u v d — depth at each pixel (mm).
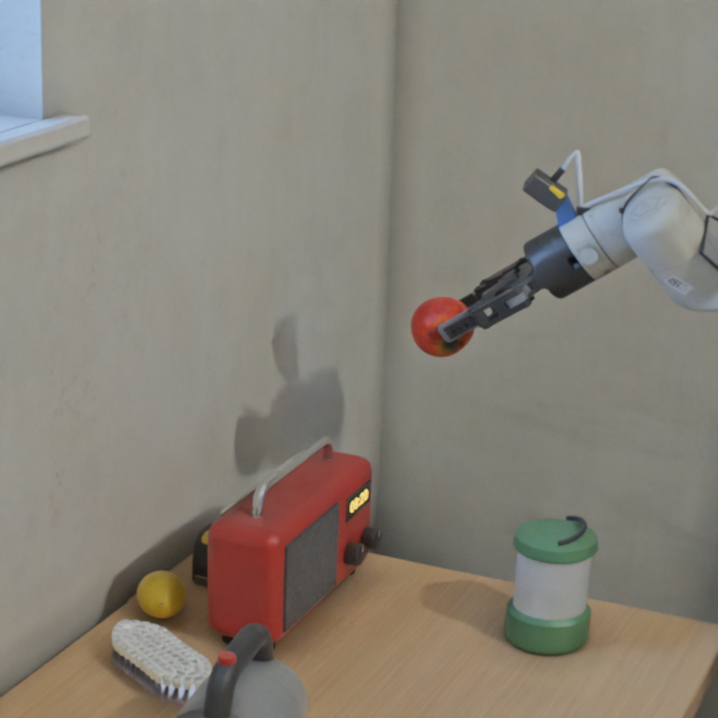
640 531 2486
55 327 1760
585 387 2447
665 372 2384
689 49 2206
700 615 2489
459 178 2420
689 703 1753
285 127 2135
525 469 2535
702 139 2243
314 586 1887
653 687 1781
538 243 1822
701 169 2258
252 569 1804
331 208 2304
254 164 2080
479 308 1811
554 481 2521
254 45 2020
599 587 2548
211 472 2140
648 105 2260
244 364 2163
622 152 2300
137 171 1842
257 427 2232
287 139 2146
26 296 1702
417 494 2632
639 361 2396
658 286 2344
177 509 2078
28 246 1687
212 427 2118
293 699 1608
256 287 2150
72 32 1677
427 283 2501
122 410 1915
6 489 1737
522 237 2409
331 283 2351
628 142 2291
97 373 1852
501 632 1898
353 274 2412
